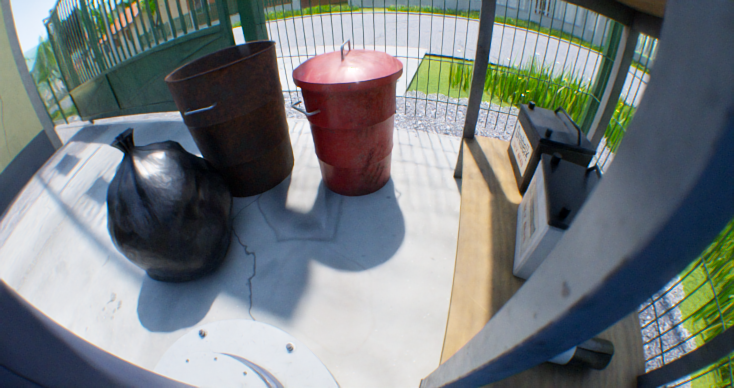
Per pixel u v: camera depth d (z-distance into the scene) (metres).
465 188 0.670
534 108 0.643
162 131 1.484
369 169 0.845
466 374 0.207
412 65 2.008
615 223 0.067
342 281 0.693
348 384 0.502
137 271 0.696
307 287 0.681
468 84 1.716
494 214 0.602
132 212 0.485
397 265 0.722
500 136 1.189
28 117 1.247
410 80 1.732
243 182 0.889
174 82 0.578
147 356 0.496
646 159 0.052
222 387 0.371
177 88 0.597
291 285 0.685
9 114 0.922
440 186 0.943
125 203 0.474
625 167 0.064
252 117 0.749
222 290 0.668
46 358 0.071
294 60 2.337
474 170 0.722
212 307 0.628
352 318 0.618
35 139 1.442
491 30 0.574
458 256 0.526
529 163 0.591
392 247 0.766
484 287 0.471
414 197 0.908
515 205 0.620
